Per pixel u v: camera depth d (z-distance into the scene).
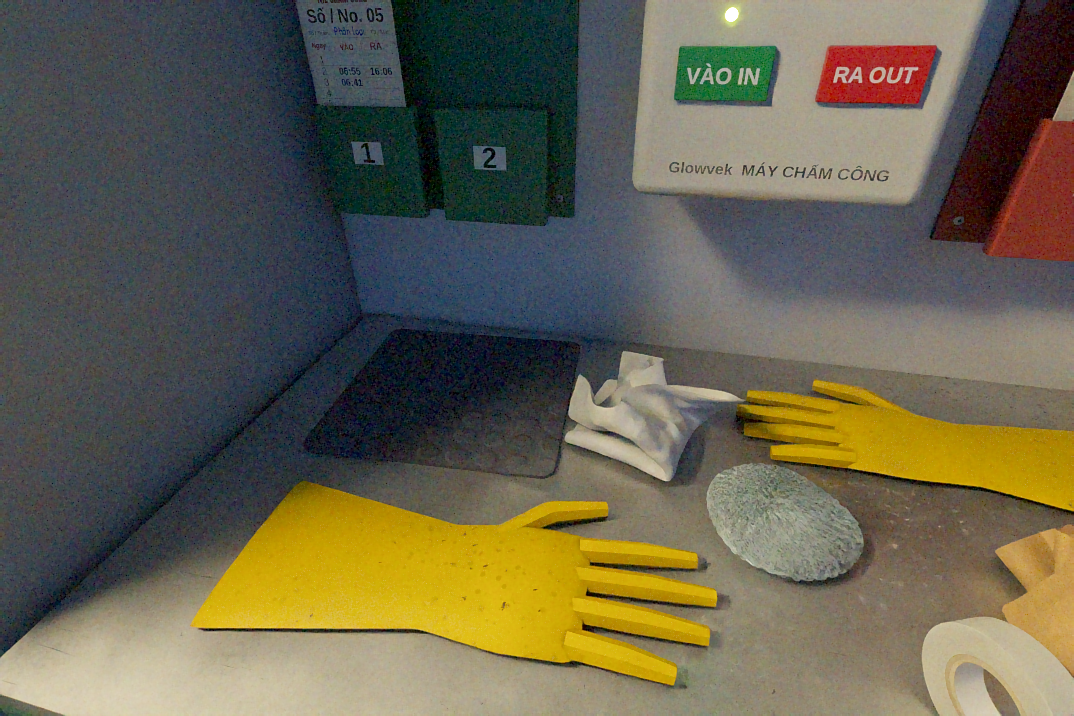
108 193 0.369
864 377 0.557
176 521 0.412
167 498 0.444
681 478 0.441
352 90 0.485
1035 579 0.339
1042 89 0.420
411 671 0.315
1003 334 0.530
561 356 0.593
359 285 0.684
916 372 0.571
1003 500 0.417
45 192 0.332
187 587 0.364
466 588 0.341
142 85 0.384
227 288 0.480
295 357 0.582
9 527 0.334
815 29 0.335
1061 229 0.409
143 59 0.382
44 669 0.319
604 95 0.503
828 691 0.302
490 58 0.502
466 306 0.662
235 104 0.465
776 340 0.589
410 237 0.630
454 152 0.489
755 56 0.347
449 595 0.338
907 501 0.417
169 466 0.443
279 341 0.555
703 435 0.485
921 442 0.446
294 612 0.336
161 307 0.419
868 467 0.433
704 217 0.539
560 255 0.597
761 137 0.373
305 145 0.559
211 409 0.478
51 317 0.344
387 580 0.350
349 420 0.505
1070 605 0.307
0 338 0.318
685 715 0.293
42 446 0.347
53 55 0.328
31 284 0.331
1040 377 0.543
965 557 0.374
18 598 0.344
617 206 0.554
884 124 0.353
